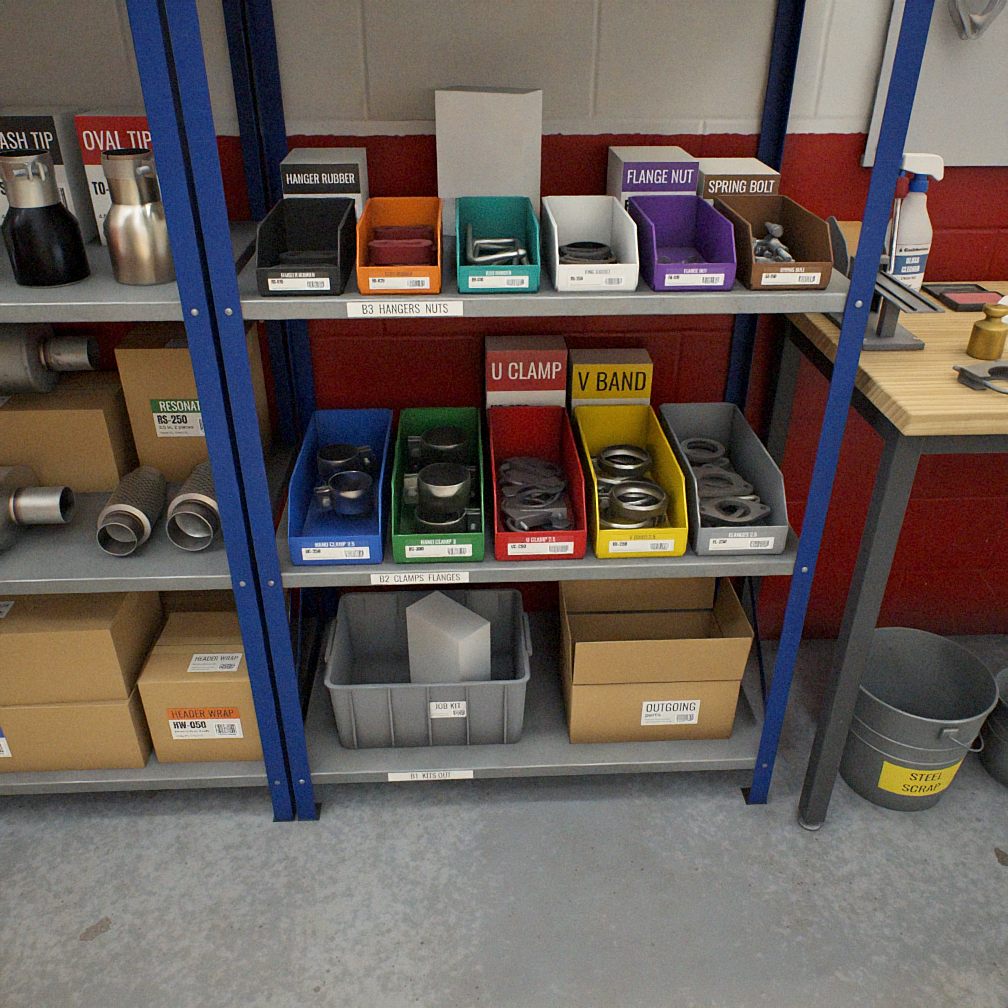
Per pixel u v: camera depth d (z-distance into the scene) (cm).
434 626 175.0
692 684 169.5
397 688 166.0
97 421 162.3
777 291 127.9
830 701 157.6
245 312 124.3
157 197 127.3
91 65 152.5
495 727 172.7
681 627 190.0
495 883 162.3
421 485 150.8
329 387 183.6
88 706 161.8
